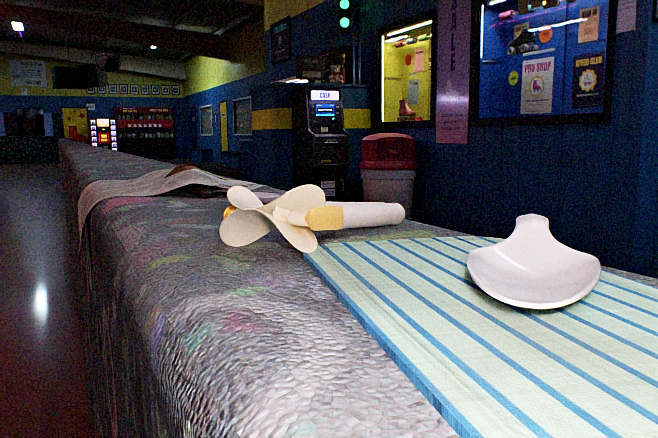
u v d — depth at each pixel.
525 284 0.227
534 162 4.261
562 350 0.163
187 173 0.655
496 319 0.191
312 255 0.295
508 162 4.507
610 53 3.598
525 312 0.198
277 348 0.176
